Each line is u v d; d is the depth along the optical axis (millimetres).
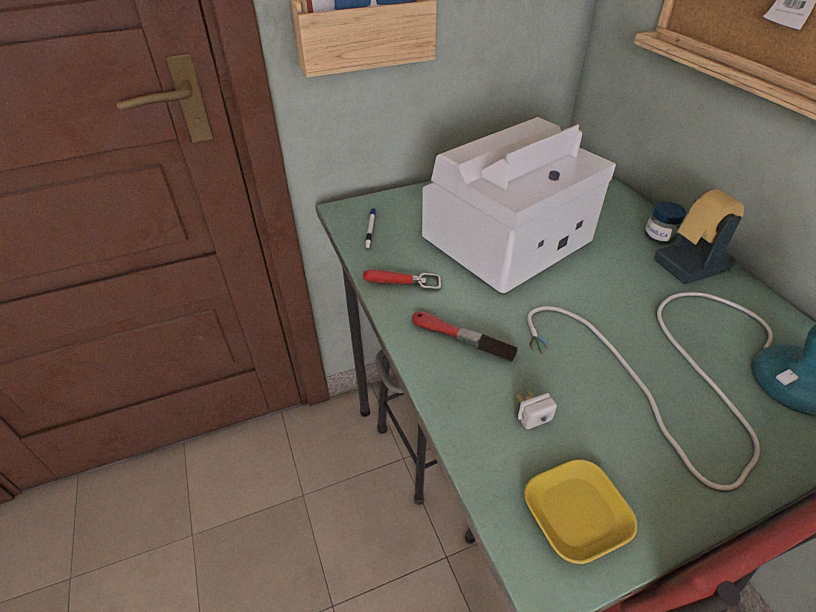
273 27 893
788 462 632
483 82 1124
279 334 1373
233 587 1204
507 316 833
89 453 1382
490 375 742
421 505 1357
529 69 1147
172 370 1314
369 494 1381
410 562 1248
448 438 664
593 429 672
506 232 788
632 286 887
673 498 599
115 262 1072
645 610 557
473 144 870
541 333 804
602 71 1138
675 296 859
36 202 927
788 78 755
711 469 627
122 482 1405
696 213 849
